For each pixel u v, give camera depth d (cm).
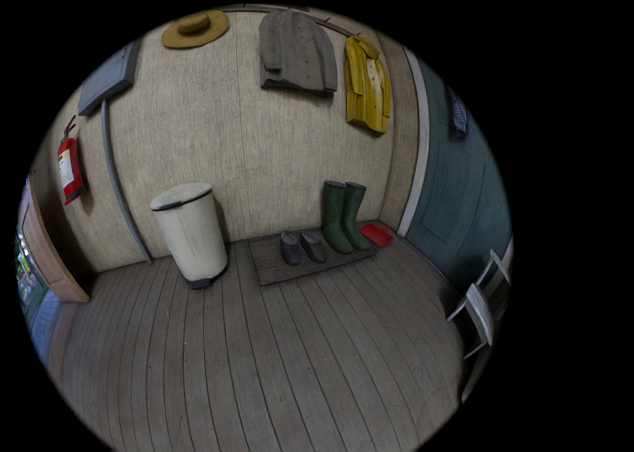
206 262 59.4
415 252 72.9
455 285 38.8
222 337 45.3
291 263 68.7
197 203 46.0
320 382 31.1
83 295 44.2
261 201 79.6
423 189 56.8
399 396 17.8
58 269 26.6
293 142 62.5
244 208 79.6
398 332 37.0
